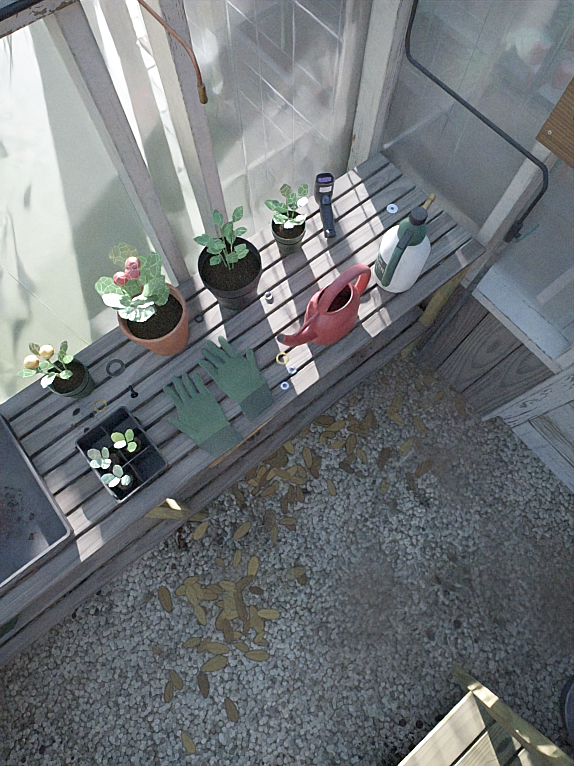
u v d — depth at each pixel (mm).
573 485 1717
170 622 1632
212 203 1055
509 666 1578
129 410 1079
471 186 1715
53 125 2400
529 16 2616
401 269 1062
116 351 1128
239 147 2341
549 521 1730
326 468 1802
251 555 1701
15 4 531
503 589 1656
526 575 1671
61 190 2264
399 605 1642
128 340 1148
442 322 1585
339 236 1230
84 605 1652
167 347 1052
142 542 1417
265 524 1736
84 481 1027
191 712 1543
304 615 1635
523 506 1749
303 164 2155
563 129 866
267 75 1942
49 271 2115
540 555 1692
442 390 1900
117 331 1145
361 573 1678
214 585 1669
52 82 2499
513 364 1477
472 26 2594
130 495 960
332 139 1432
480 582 1664
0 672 1586
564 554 1692
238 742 1515
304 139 2015
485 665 1580
